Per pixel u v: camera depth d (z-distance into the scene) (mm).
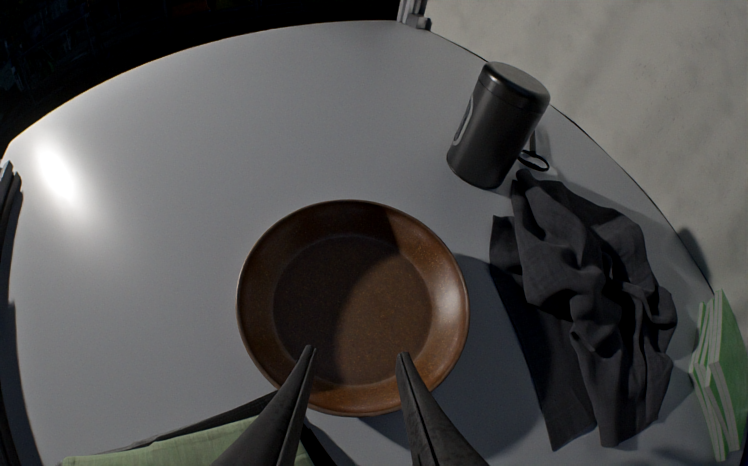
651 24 226
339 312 184
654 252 282
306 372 83
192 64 382
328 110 325
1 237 135
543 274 196
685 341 199
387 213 217
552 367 178
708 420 118
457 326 174
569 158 364
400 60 459
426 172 283
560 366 179
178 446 107
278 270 193
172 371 143
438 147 312
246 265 171
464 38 579
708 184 246
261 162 259
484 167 261
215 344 160
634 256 215
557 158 355
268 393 149
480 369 176
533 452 139
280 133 288
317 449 130
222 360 155
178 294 174
